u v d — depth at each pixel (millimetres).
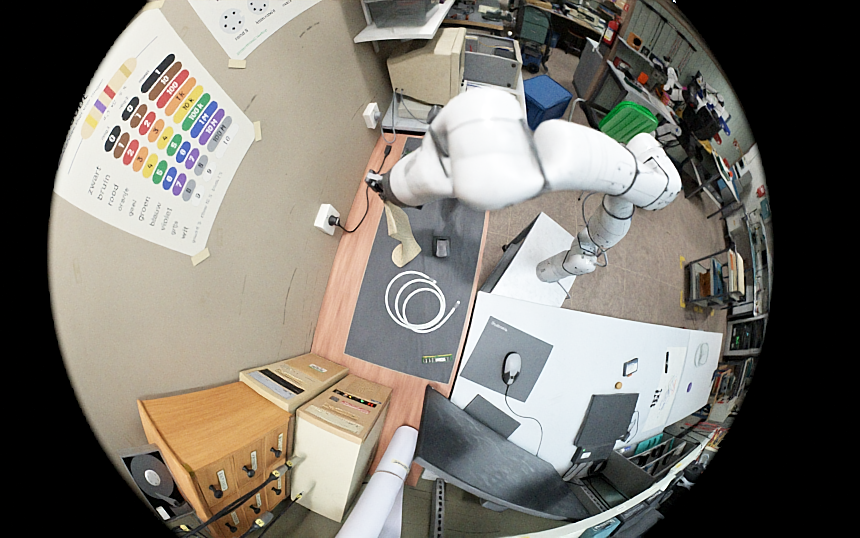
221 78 215
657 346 554
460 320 753
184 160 218
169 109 146
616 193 177
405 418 687
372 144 953
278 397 387
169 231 221
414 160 232
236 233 386
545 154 164
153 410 119
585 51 1304
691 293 960
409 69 698
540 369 651
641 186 154
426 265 814
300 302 686
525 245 865
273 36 263
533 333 691
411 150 944
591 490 334
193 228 274
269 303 532
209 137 252
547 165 152
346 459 357
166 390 188
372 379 738
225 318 378
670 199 159
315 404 452
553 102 1402
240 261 411
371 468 637
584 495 322
